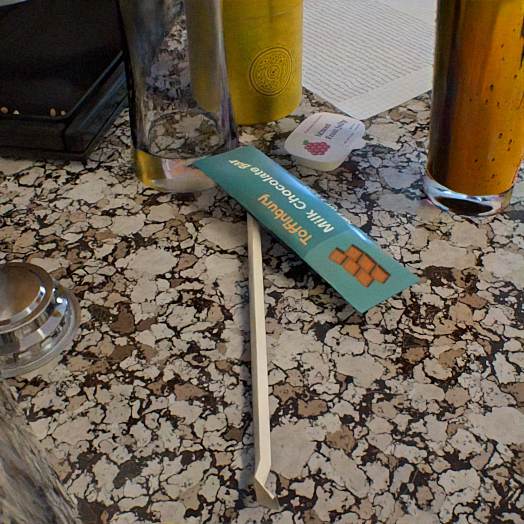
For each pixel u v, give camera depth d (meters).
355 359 0.263
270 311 0.285
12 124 0.369
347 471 0.225
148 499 0.219
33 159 0.384
